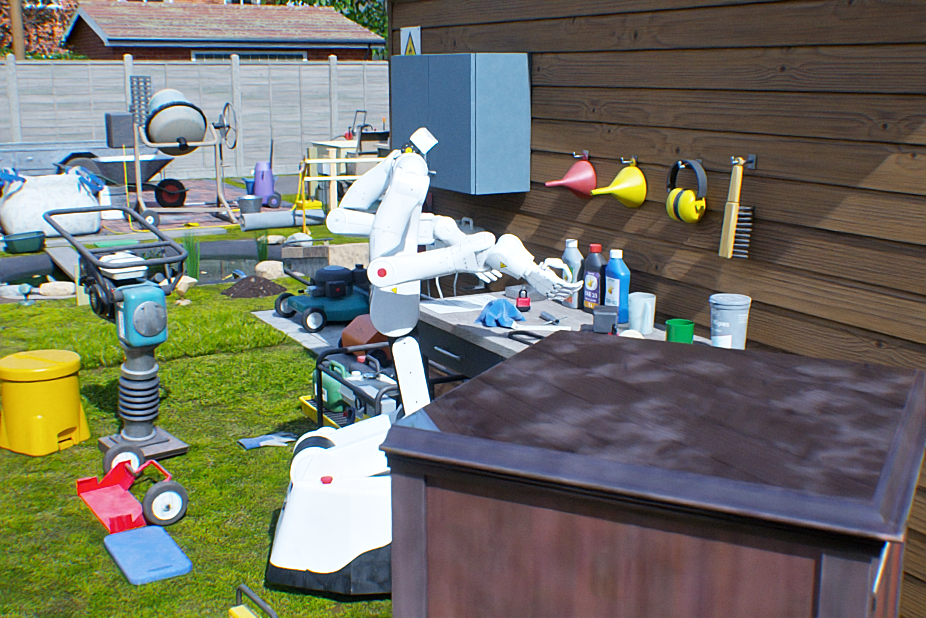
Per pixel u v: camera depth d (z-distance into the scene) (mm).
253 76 17130
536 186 4175
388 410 4156
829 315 2940
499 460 1323
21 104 15601
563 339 1849
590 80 3788
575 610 1342
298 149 17707
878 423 1408
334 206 12467
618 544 1298
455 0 4580
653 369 1663
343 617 3370
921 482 2731
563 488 1293
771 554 1214
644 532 1279
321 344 6723
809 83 2917
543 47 4026
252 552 3819
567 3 3865
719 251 3155
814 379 1608
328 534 3408
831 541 1164
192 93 16730
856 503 1156
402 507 1421
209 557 3779
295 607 3392
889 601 1541
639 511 1260
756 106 3103
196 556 3783
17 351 6564
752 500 1192
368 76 18052
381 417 3652
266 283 8237
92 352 6362
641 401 1503
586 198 3882
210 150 17024
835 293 2917
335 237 10935
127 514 4002
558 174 4027
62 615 3379
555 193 4063
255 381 5882
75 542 3898
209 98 16865
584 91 3834
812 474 1231
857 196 2819
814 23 2883
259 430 5119
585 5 3770
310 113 17696
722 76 3209
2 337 6908
